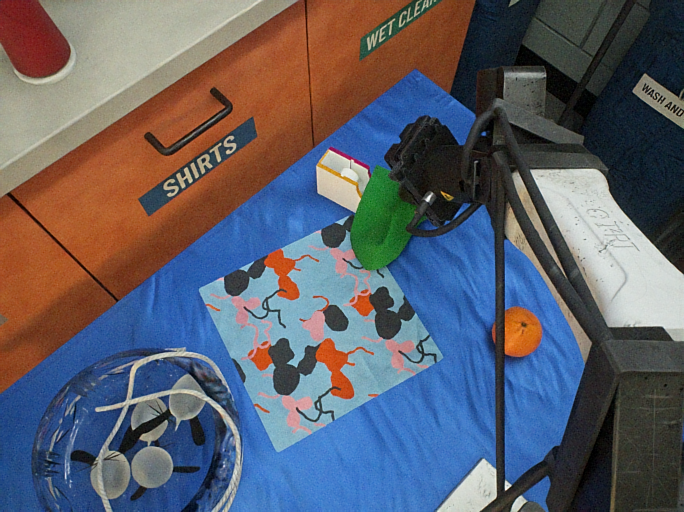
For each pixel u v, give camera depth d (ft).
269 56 2.470
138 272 2.911
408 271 2.443
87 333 2.314
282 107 2.816
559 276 0.894
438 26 3.423
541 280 2.434
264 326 2.331
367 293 2.396
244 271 2.429
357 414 2.195
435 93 2.841
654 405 0.781
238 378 2.246
